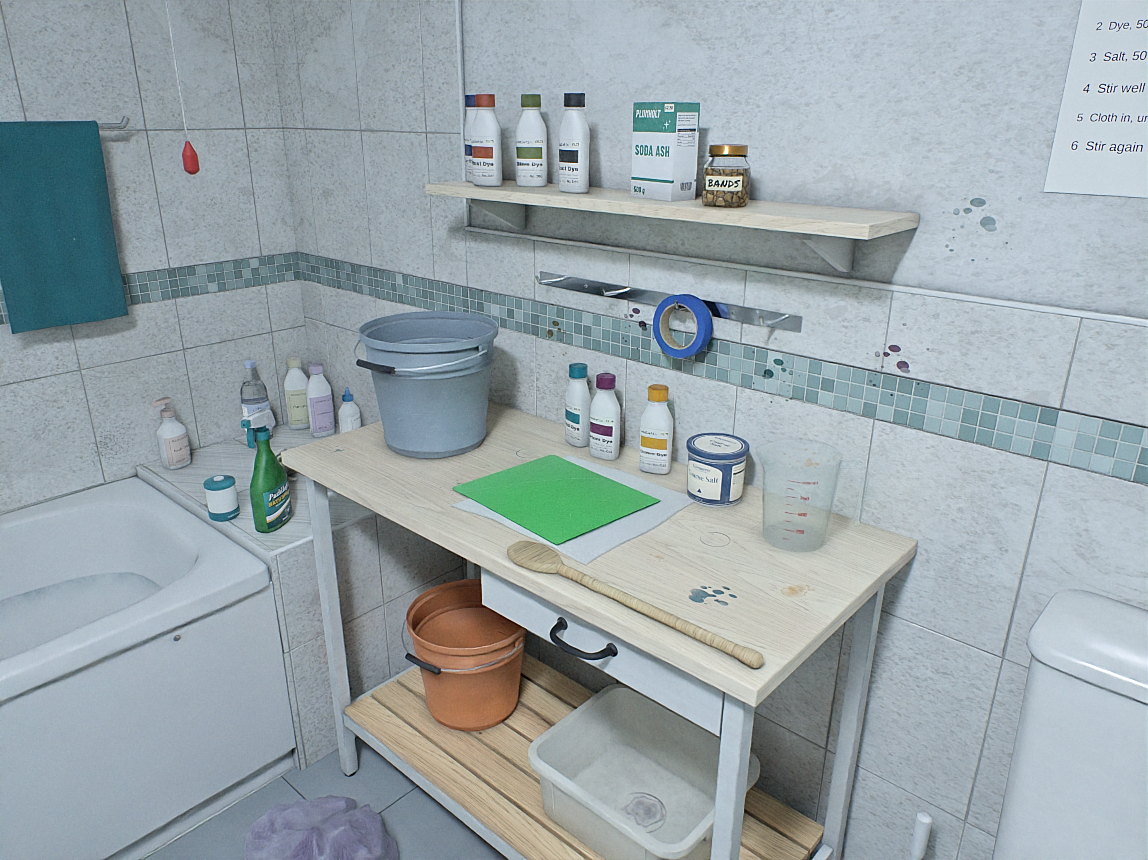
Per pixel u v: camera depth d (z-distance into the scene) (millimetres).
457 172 1829
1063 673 1049
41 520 1961
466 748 1752
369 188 2060
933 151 1170
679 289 1513
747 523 1375
